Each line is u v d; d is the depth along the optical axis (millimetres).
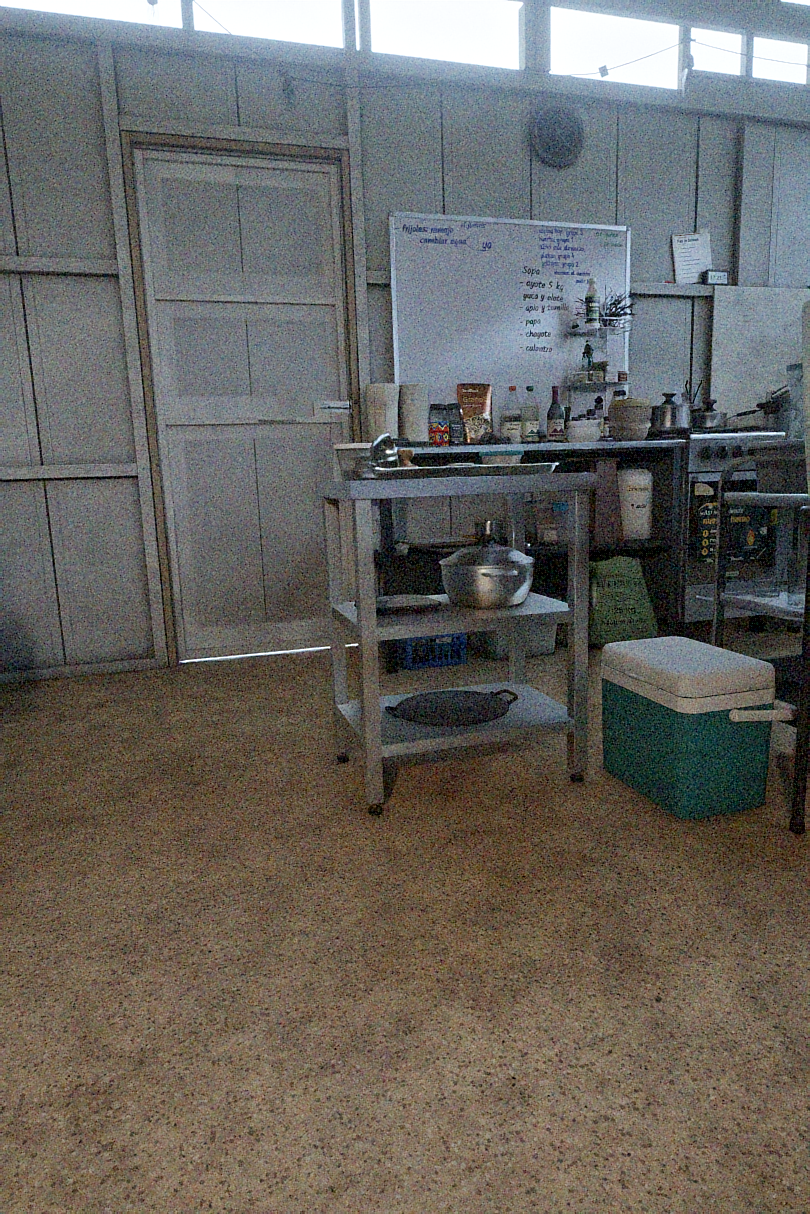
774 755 2076
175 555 3278
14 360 2991
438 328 3385
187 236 3114
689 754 1684
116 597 3242
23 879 1557
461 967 1232
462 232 3346
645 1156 883
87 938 1347
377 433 3243
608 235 3541
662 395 3575
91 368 3073
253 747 2278
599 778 1963
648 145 3593
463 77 3252
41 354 3014
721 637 2092
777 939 1276
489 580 1877
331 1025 1112
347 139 3162
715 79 3552
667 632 3650
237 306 3212
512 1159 886
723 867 1509
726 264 3801
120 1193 860
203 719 2563
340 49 3133
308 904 1430
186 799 1922
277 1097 986
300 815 1808
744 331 3832
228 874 1549
